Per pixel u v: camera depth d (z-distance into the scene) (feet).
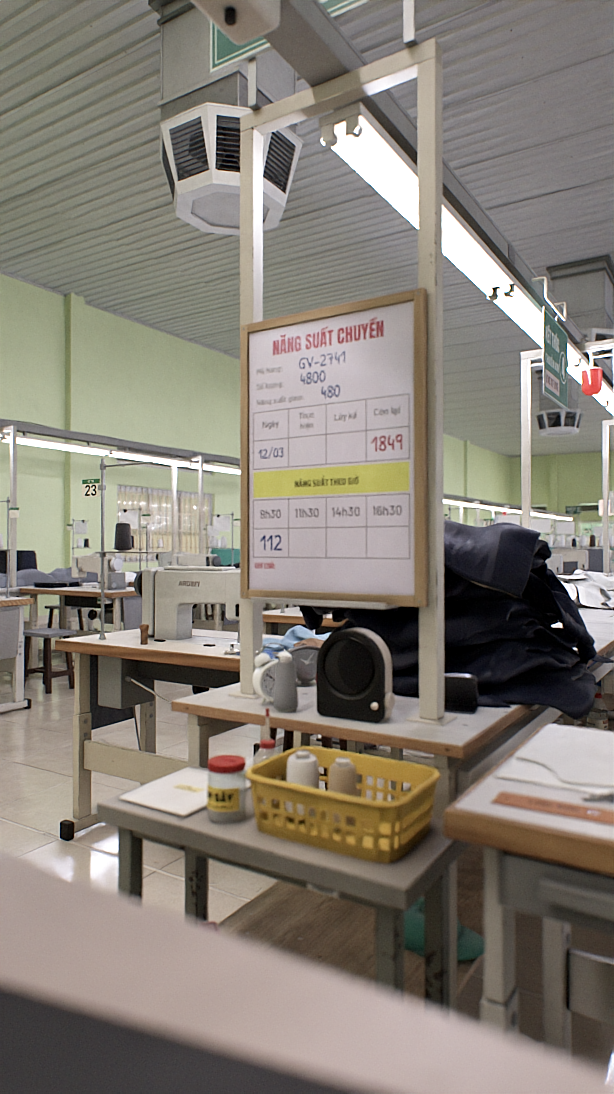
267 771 4.134
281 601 5.052
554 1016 4.218
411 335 4.718
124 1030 1.061
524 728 5.289
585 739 4.185
